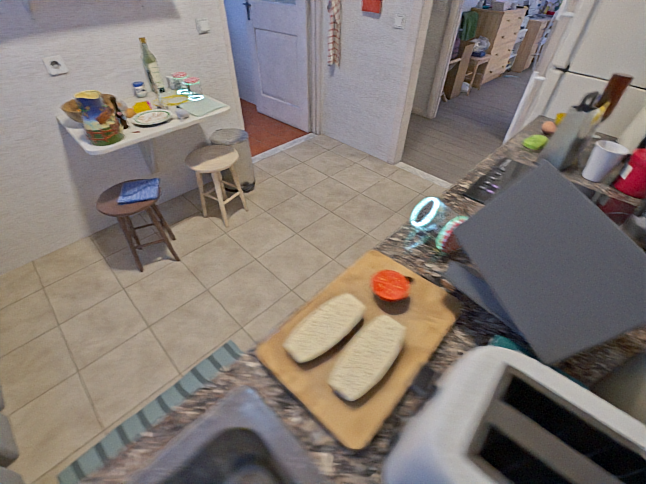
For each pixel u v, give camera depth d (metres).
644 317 0.324
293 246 1.960
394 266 0.614
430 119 3.478
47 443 1.150
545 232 0.405
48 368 1.364
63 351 1.425
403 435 0.356
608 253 0.355
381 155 2.759
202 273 1.789
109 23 1.553
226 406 0.434
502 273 0.434
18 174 1.592
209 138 2.294
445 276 0.525
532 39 4.662
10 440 1.117
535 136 1.054
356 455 0.395
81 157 1.766
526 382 0.277
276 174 2.581
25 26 1.342
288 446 0.399
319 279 1.767
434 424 0.257
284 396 0.448
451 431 0.249
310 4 2.424
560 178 0.403
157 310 1.601
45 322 1.536
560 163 0.895
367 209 2.247
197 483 0.435
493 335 0.523
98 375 1.348
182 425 0.417
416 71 2.223
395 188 2.449
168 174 2.205
